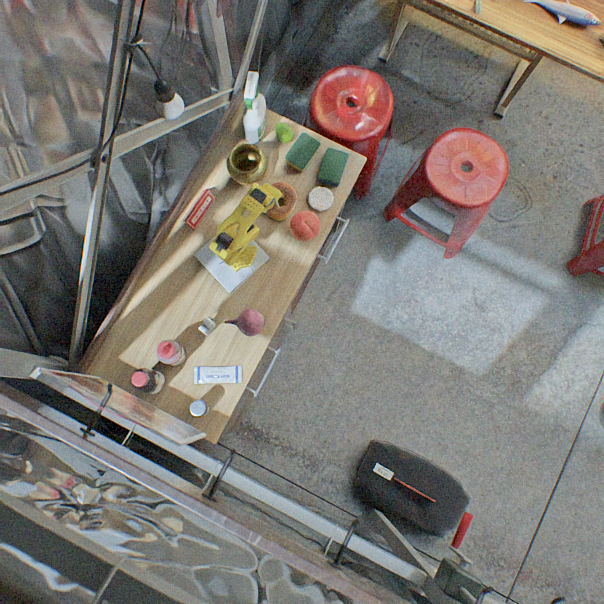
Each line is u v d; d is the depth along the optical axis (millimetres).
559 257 2718
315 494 2537
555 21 2101
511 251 2720
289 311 2036
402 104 2836
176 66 2445
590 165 2796
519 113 2836
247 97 1621
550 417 2596
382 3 2926
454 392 2609
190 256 1818
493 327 2660
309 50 2873
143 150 2577
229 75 1926
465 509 2457
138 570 598
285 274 1812
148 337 1775
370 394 2603
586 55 2080
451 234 2493
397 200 2567
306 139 1853
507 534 2511
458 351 2640
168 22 2207
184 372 1758
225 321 1746
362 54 2878
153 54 2217
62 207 2168
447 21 2481
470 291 2686
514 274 2702
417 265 2704
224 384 1754
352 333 2647
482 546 2502
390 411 2592
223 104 1972
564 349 2647
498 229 2737
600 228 2744
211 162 1870
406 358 2632
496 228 2738
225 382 1749
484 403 2602
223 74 1872
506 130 2820
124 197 2627
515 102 2845
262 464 2547
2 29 1480
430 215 2745
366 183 2628
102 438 982
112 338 1773
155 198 2742
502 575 2483
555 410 2601
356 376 2615
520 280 2698
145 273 1807
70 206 2219
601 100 2853
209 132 2800
